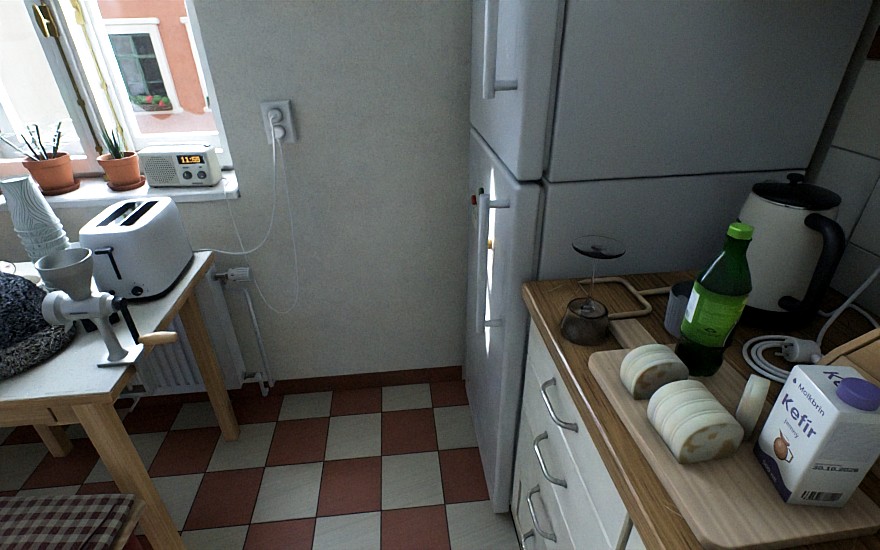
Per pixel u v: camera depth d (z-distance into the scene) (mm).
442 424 1712
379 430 1694
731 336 599
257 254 1555
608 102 789
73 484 1527
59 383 881
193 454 1621
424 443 1638
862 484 516
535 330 942
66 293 836
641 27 735
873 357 562
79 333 1023
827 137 879
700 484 501
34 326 933
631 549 580
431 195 1508
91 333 1022
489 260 1146
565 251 929
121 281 1094
